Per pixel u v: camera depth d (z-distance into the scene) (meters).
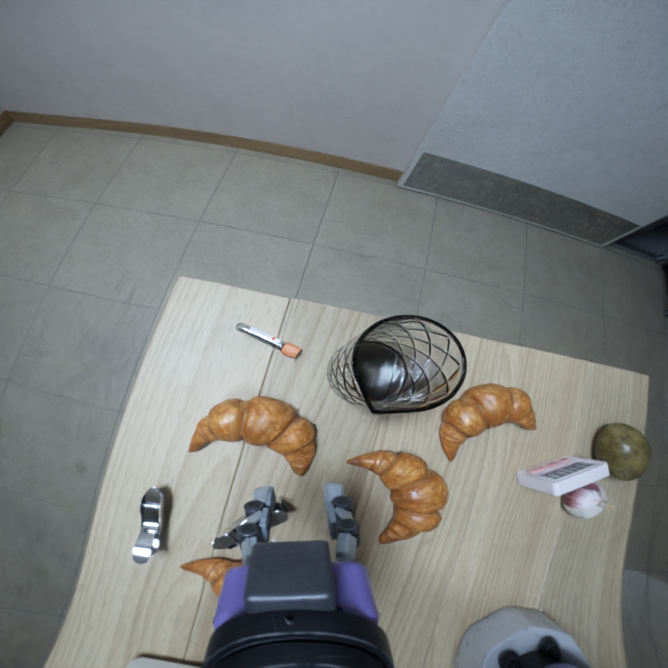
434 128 1.150
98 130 1.453
